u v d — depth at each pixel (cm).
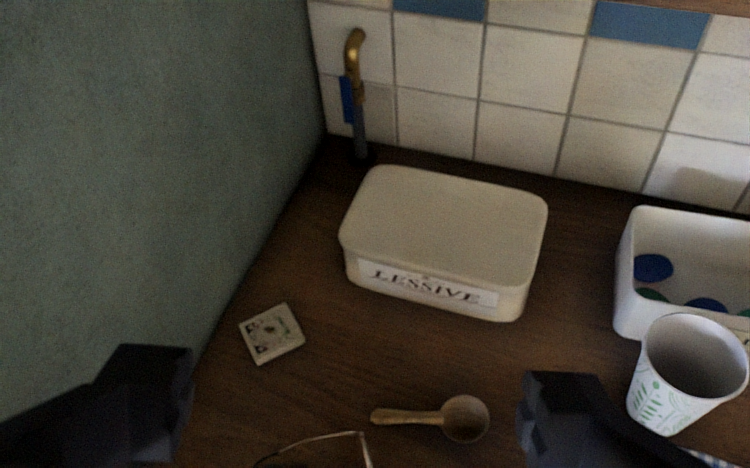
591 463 11.9
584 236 71.2
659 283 66.1
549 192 75.8
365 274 66.5
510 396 59.7
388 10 67.1
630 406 56.8
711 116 63.2
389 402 60.1
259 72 63.9
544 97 68.4
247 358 64.3
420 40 68.3
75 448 10.8
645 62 61.3
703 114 63.4
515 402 59.2
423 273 62.4
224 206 63.3
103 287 48.1
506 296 61.1
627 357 61.4
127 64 45.0
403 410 59.5
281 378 62.6
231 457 57.8
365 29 69.7
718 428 56.4
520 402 13.8
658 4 34.0
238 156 63.7
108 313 49.4
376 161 81.3
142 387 11.5
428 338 64.3
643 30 58.8
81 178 43.2
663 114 65.0
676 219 63.9
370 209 66.9
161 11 47.3
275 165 72.6
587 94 66.3
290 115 73.4
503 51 65.8
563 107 68.6
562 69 65.0
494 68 67.8
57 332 44.4
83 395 11.0
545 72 66.0
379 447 57.4
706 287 65.4
